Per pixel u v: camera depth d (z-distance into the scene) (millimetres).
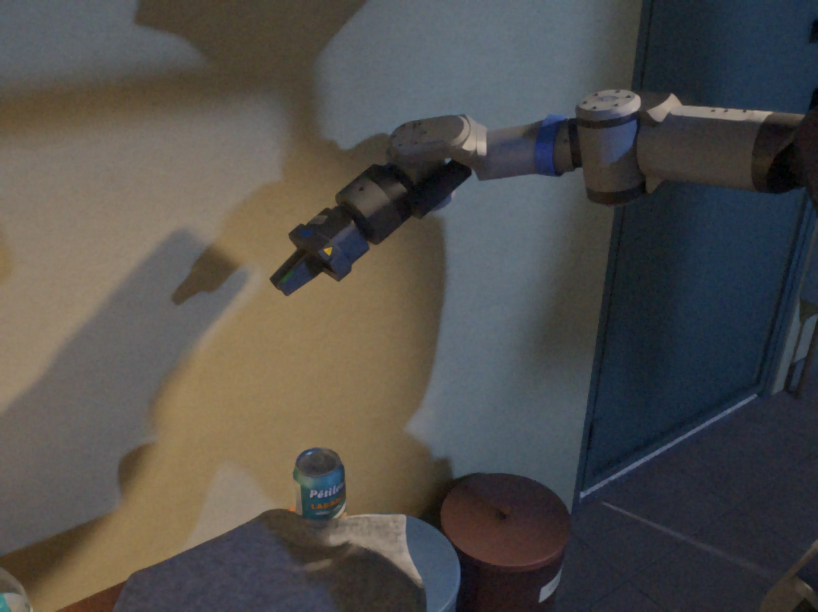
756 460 2352
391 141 1041
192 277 1183
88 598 925
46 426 1139
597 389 2001
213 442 1332
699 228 2023
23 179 985
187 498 1347
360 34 1184
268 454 1416
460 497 1693
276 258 1258
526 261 1618
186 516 1362
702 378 2370
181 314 1198
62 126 987
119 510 1274
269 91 1135
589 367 1914
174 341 1209
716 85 1827
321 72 1172
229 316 1250
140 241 1111
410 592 938
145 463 1267
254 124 1142
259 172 1179
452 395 1652
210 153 1120
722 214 2061
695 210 1982
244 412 1345
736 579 1948
